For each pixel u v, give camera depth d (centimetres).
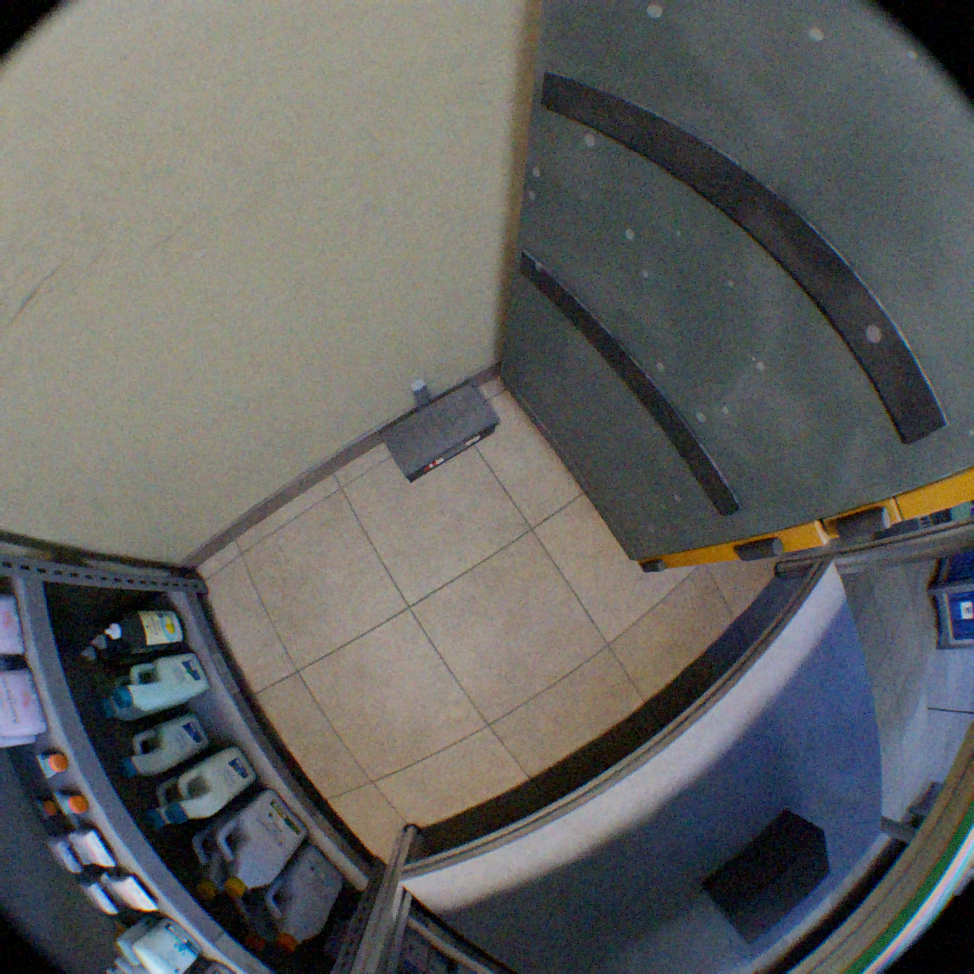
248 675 72.7
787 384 23.1
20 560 25.3
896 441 14.2
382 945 23.1
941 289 5.8
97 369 25.8
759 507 33.4
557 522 82.6
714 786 44.2
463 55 18.7
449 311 60.3
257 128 17.7
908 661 62.8
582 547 81.1
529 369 69.8
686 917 32.0
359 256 39.5
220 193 21.4
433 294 54.1
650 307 33.6
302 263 35.4
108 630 43.4
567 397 62.9
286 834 47.0
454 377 82.5
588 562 80.1
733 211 17.6
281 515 83.5
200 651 64.7
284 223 29.2
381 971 17.6
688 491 45.3
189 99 10.9
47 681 21.6
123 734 51.8
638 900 36.4
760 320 22.3
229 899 37.1
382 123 23.8
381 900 35.3
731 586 77.5
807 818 36.7
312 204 29.1
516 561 80.4
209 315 32.8
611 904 36.8
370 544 81.6
